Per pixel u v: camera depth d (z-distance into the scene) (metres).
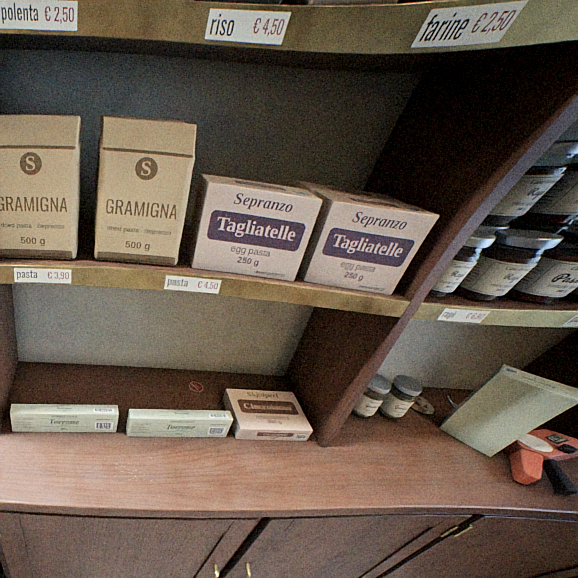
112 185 0.479
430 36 0.341
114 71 0.544
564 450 0.758
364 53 0.348
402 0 0.378
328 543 0.821
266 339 0.906
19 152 0.449
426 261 0.513
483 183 0.440
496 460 0.782
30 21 0.339
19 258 0.559
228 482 0.725
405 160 0.551
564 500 0.706
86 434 0.805
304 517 0.727
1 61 0.536
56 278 0.553
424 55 0.401
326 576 0.973
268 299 0.561
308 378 0.858
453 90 0.486
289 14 0.330
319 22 0.334
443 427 0.846
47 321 0.895
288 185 0.653
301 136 0.593
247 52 0.421
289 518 0.726
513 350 0.887
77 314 0.880
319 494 0.705
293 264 0.535
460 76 0.480
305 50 0.347
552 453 0.757
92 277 0.551
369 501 0.692
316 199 0.466
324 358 0.793
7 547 0.828
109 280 0.553
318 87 0.543
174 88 0.557
